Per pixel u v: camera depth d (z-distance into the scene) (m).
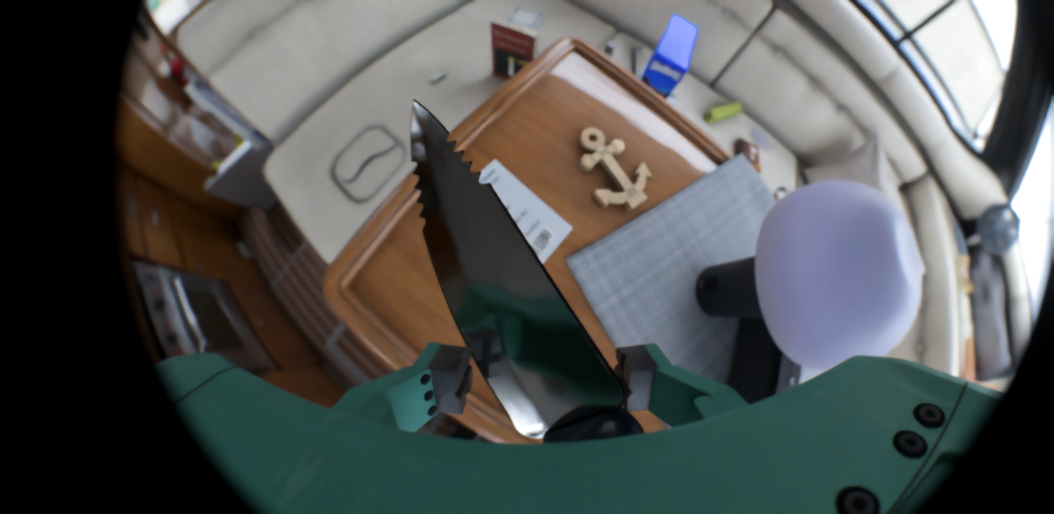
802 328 0.150
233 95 0.333
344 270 0.248
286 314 0.754
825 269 0.144
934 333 0.366
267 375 0.416
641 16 0.948
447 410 0.061
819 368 0.150
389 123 0.616
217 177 0.536
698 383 0.061
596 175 0.400
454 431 0.654
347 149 0.566
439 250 0.088
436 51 0.750
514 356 0.076
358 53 0.634
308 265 0.887
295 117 0.536
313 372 0.619
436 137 0.097
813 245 0.158
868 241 0.131
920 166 0.633
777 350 0.253
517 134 0.399
